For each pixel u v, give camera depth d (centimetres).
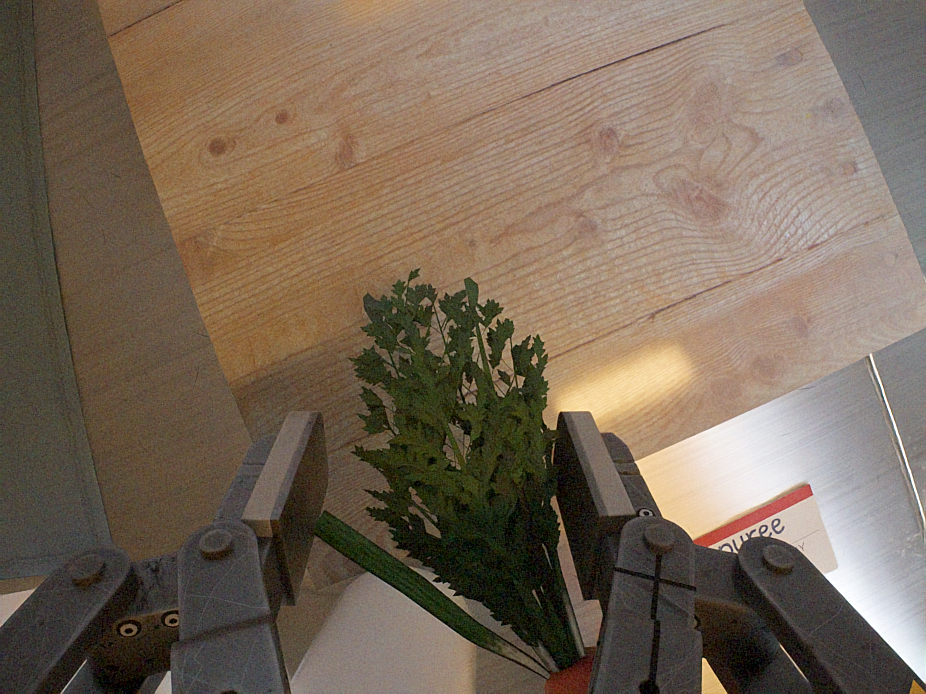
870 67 23.9
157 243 23.7
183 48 23.5
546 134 23.5
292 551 9.7
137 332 23.7
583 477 10.4
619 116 23.5
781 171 23.5
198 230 23.4
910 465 23.8
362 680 14.7
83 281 23.7
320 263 23.4
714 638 8.4
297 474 10.2
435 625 19.0
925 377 23.8
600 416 23.4
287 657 23.6
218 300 23.4
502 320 23.4
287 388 23.4
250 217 23.4
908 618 23.7
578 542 10.7
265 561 8.6
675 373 23.5
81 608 6.9
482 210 23.5
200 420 23.7
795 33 23.6
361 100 23.5
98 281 23.7
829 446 23.8
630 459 11.5
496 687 23.7
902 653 23.7
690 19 23.6
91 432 23.7
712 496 23.7
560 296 23.5
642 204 23.5
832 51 23.9
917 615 23.7
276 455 10.5
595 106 23.5
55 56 23.8
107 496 23.7
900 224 23.5
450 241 23.5
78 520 23.6
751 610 8.0
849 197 23.5
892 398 23.8
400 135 23.5
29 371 23.6
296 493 10.1
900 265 23.5
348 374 23.4
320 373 23.4
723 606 8.1
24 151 23.6
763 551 8.2
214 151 23.4
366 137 23.5
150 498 23.7
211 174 23.4
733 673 8.4
